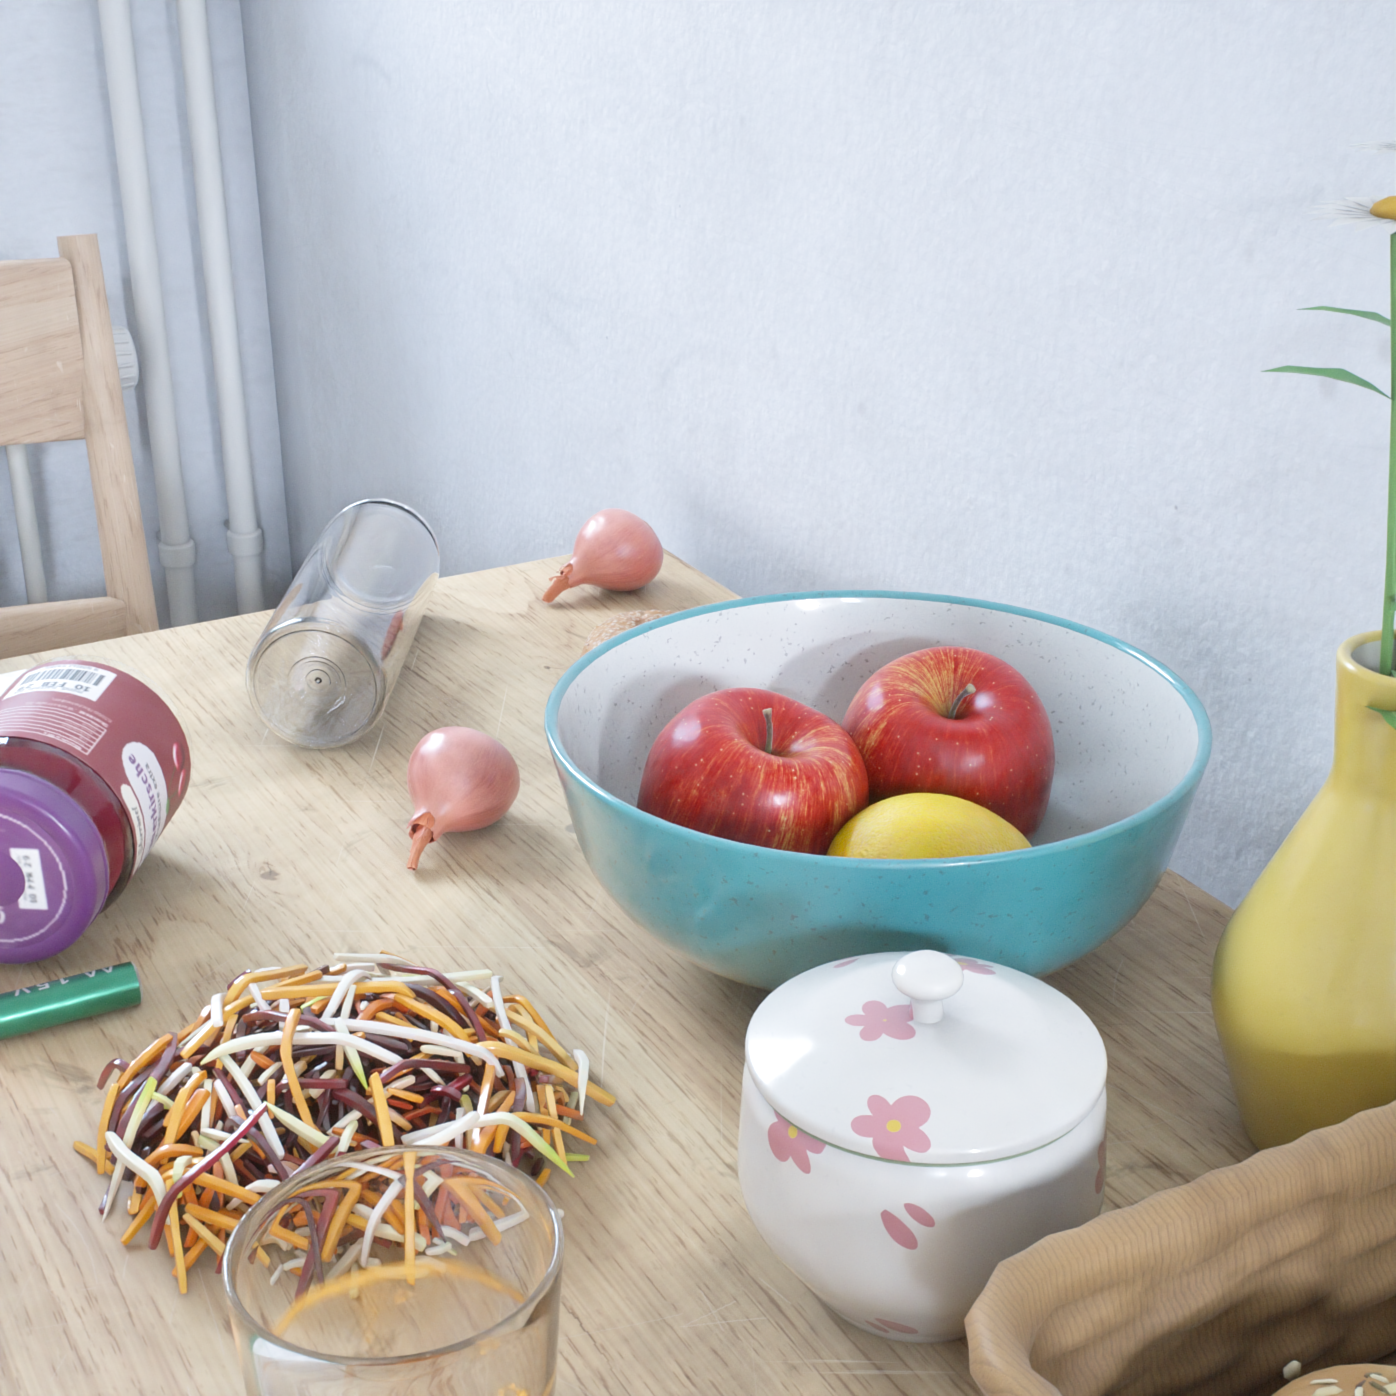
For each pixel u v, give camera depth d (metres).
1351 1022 0.562
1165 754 0.708
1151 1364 0.486
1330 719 0.714
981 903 0.606
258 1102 0.587
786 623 0.787
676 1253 0.573
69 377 1.282
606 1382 0.528
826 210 0.929
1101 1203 0.535
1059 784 0.758
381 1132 0.577
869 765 0.707
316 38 1.462
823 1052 0.522
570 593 1.028
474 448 1.355
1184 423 0.749
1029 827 0.719
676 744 0.680
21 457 1.559
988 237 0.829
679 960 0.713
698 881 0.620
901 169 0.872
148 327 1.593
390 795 0.828
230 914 0.743
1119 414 0.780
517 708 0.903
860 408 0.936
